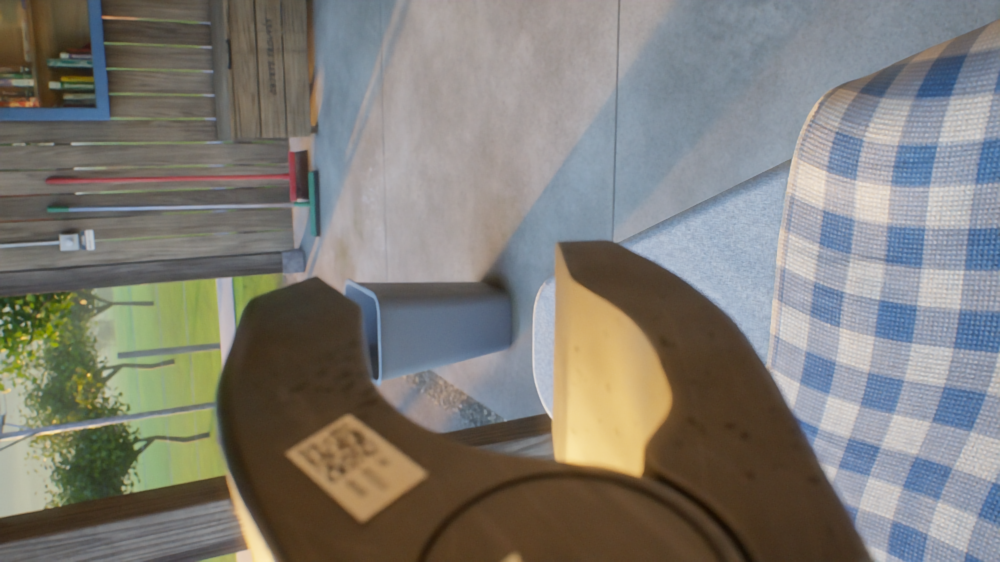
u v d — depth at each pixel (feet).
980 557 0.890
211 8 13.303
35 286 13.003
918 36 3.884
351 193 12.133
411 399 10.694
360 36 11.130
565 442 0.588
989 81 0.818
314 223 13.785
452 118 8.713
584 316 0.501
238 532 5.050
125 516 4.733
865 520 1.025
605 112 6.231
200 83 13.678
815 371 1.074
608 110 6.194
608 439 0.516
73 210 12.927
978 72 0.829
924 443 0.941
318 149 13.531
